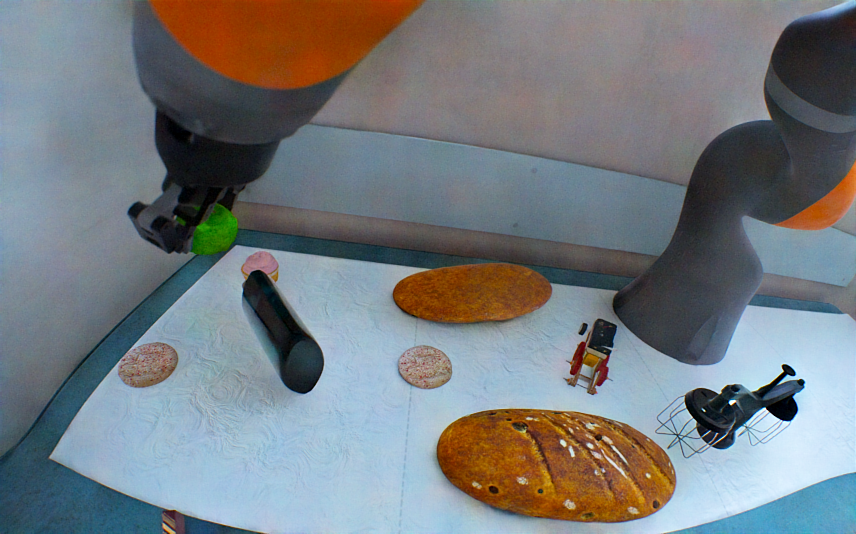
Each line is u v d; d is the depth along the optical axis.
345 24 0.101
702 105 0.564
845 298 0.890
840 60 0.170
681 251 0.512
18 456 0.206
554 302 0.624
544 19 0.494
